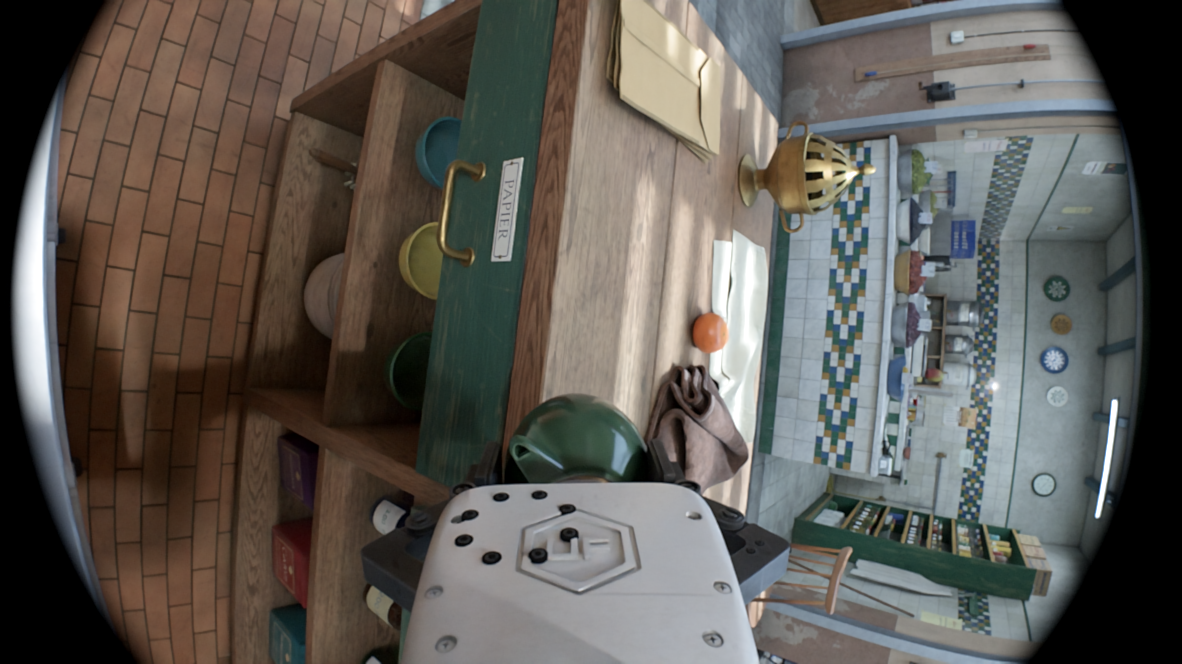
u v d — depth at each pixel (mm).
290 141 930
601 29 450
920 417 5717
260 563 907
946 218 4876
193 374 903
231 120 931
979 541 4348
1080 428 4776
